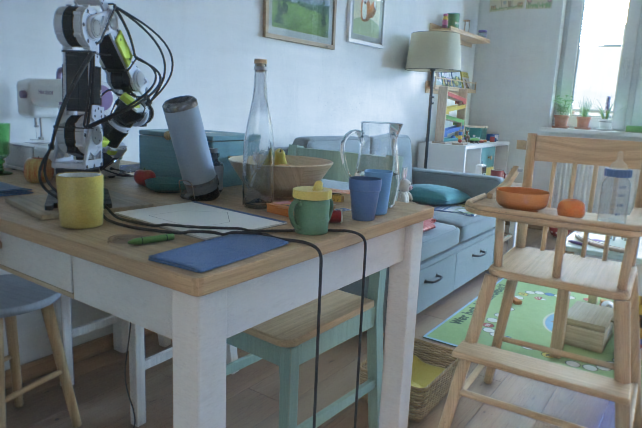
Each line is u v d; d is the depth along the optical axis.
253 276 0.862
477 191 3.410
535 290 3.141
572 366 2.214
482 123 4.985
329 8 3.074
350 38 3.266
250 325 0.936
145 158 1.673
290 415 1.318
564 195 4.575
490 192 1.598
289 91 2.910
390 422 1.480
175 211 1.189
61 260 1.039
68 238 0.951
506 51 4.782
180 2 2.261
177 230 1.023
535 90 4.687
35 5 1.797
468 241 3.008
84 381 1.952
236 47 2.553
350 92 3.387
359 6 3.314
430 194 3.220
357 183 1.170
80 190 1.000
